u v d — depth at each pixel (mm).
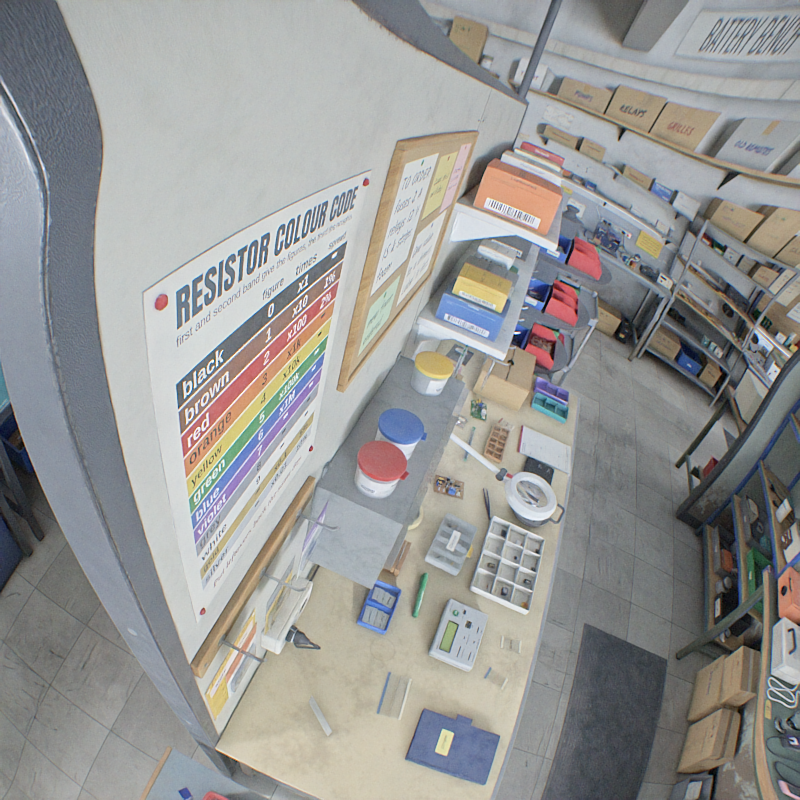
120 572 312
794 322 2995
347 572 1019
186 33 115
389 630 1244
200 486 385
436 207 681
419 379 1065
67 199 113
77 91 94
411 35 246
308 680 1132
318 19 165
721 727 1714
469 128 612
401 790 1018
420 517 1433
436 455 1602
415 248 690
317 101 219
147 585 360
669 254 3404
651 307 3954
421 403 1020
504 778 1811
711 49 2271
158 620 410
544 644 2206
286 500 700
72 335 171
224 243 247
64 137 96
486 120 685
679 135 2379
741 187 2566
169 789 946
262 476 534
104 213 145
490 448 1673
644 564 2612
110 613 419
